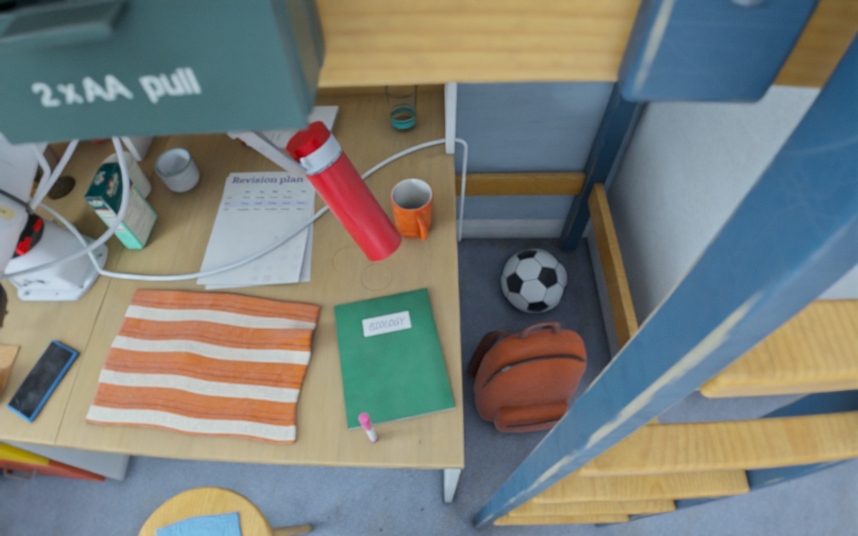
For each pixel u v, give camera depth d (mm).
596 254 1741
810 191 129
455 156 1529
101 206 891
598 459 438
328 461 766
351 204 694
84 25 86
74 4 91
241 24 96
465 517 1356
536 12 125
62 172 1160
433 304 908
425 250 975
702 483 646
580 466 421
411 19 128
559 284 1550
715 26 115
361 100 1235
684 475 654
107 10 88
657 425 452
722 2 109
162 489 1429
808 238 130
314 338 883
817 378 214
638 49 125
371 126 1180
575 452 375
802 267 136
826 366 214
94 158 1179
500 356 1219
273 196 1072
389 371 835
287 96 111
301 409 814
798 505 1292
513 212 1763
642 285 1344
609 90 1296
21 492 1423
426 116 1190
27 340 907
